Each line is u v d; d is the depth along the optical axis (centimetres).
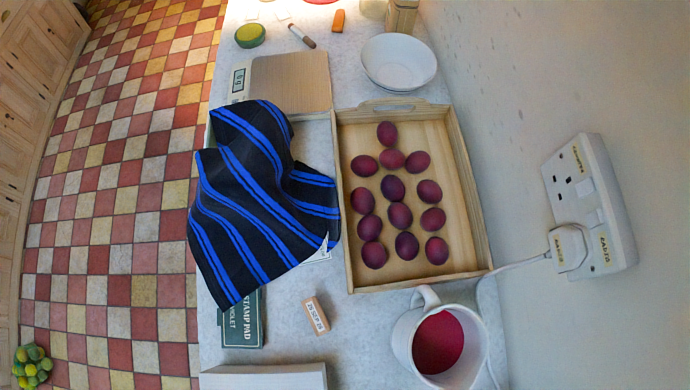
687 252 16.3
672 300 17.5
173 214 137.3
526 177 42.5
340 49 71.9
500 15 41.4
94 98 162.7
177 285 126.2
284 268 53.6
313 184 59.3
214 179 47.2
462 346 43.7
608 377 24.4
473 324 39.5
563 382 32.5
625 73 21.4
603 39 23.1
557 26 29.7
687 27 13.0
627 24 19.4
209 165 48.3
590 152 25.6
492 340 50.0
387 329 50.9
